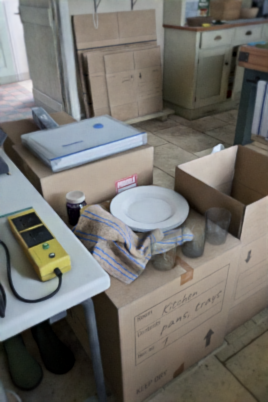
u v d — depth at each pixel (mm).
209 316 1169
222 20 3566
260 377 1323
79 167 1191
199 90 3614
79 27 3094
